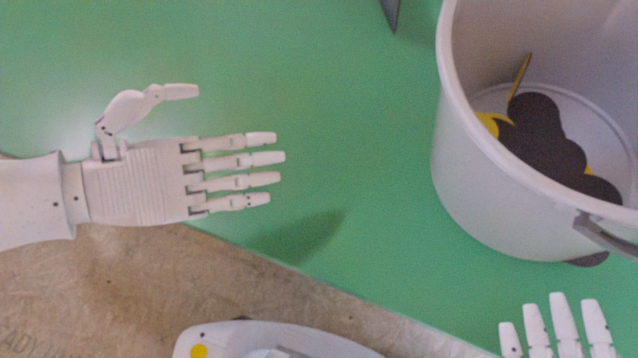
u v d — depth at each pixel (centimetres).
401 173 62.6
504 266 58.2
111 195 47.7
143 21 71.9
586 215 35.4
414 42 69.2
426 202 61.1
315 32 70.4
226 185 52.0
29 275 138.0
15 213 42.9
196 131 65.6
